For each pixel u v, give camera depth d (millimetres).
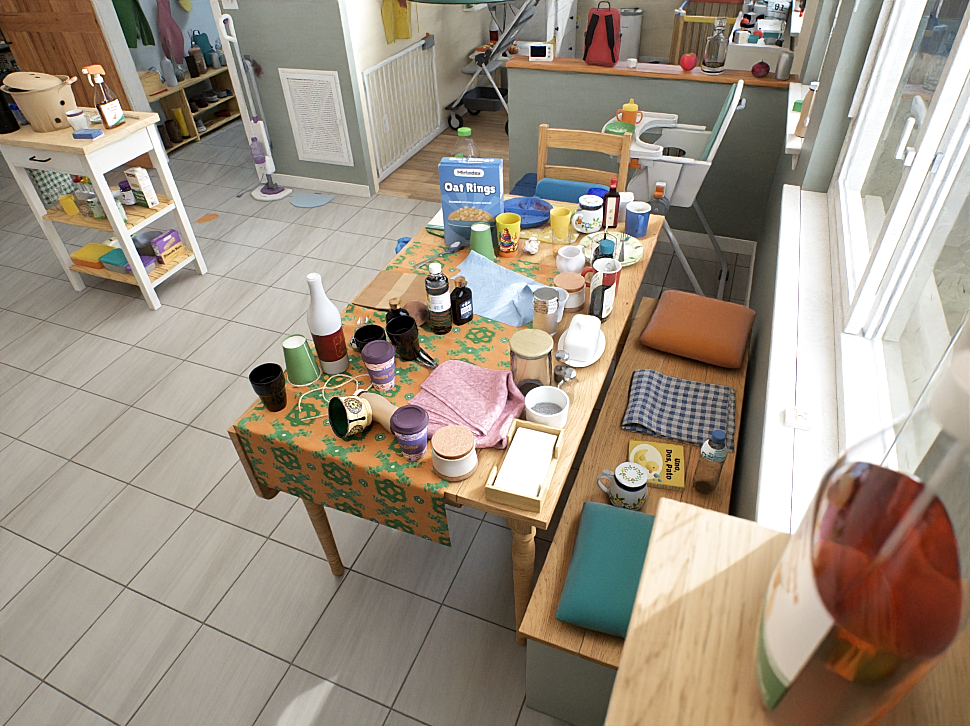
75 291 3428
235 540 2118
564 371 1451
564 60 3224
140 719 1673
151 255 3330
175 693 1726
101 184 2784
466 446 1291
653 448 1727
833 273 1433
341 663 1777
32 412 2666
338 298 3242
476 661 1766
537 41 5506
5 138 2796
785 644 284
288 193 4249
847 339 1215
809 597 261
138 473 2370
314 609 1910
